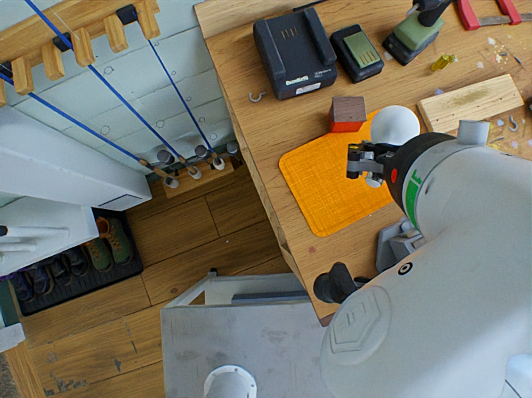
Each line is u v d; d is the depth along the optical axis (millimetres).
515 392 105
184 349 694
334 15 654
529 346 95
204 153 1195
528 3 670
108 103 760
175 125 1051
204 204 1489
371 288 140
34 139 643
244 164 1521
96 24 485
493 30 653
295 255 571
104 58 601
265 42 560
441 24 571
